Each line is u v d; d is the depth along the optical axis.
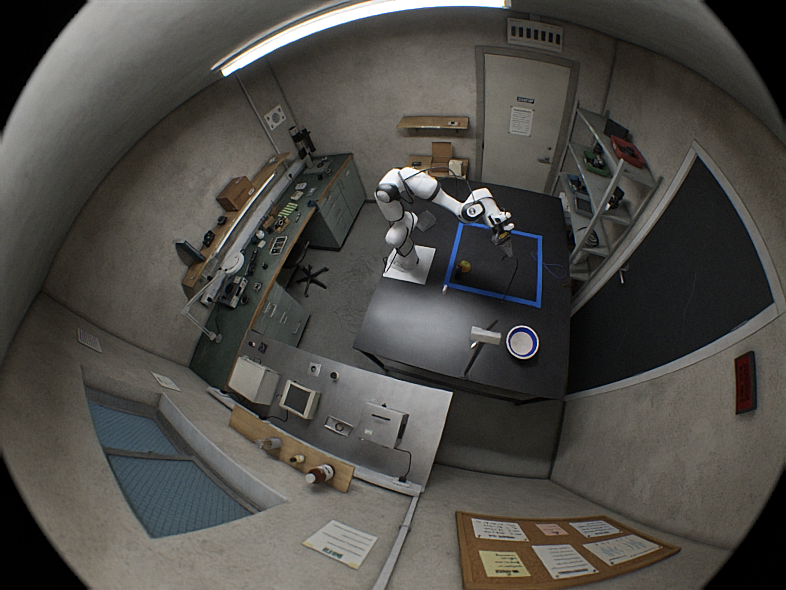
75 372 0.302
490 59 1.280
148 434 0.547
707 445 0.231
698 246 0.497
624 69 0.680
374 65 1.586
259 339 1.649
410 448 1.158
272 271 1.943
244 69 1.372
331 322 2.589
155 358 1.235
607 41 0.631
